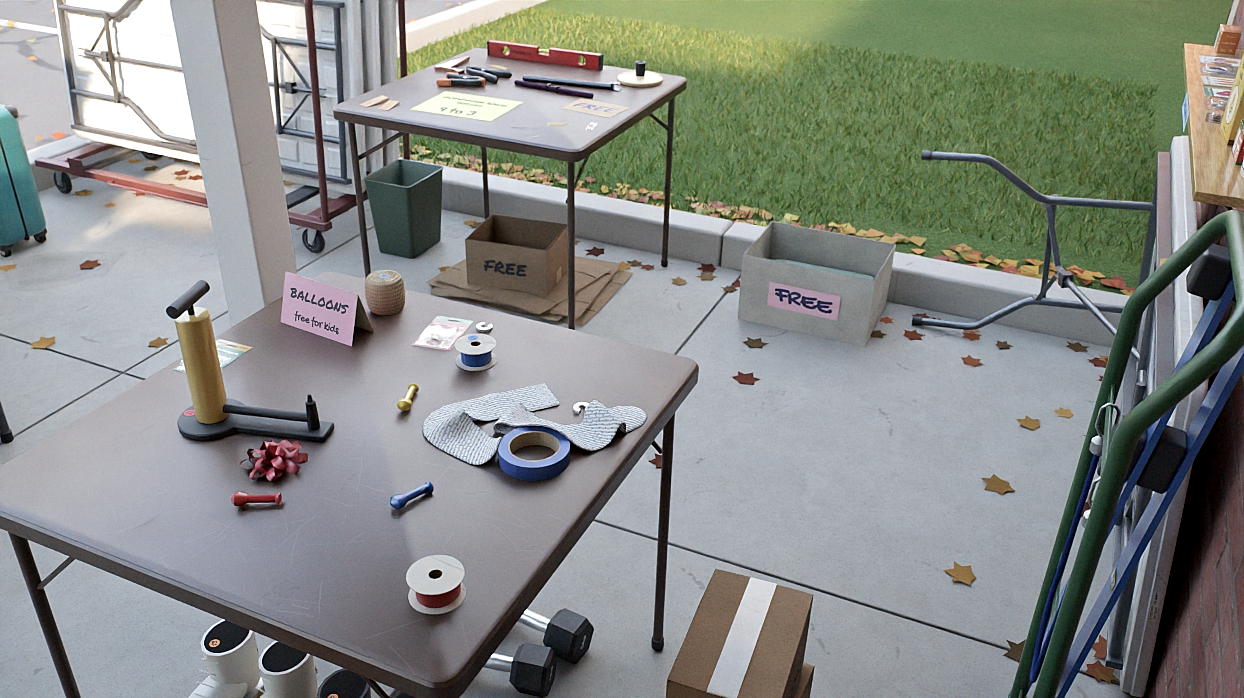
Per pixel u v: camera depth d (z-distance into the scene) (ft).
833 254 11.954
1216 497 6.358
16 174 12.405
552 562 4.730
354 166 10.836
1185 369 3.499
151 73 13.782
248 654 6.433
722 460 9.306
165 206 14.140
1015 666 7.256
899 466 9.281
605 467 5.292
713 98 19.004
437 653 4.181
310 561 4.638
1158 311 6.970
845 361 10.876
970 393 10.376
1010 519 8.663
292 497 5.030
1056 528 8.573
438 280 12.208
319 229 12.520
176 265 12.552
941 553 8.274
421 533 4.818
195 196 13.167
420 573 4.419
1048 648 4.233
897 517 8.656
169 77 13.676
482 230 12.115
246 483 5.118
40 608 5.441
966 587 7.940
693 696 5.408
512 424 5.457
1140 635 6.729
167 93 13.799
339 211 12.933
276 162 6.875
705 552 8.230
